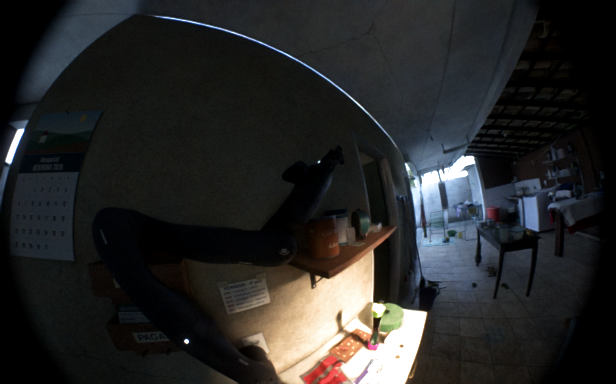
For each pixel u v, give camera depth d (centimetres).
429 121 140.2
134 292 6.7
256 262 20.8
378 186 149.8
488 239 73.3
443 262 170.6
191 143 29.1
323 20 40.6
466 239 198.9
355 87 104.1
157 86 19.7
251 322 28.8
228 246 19.0
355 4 26.9
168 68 21.0
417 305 106.2
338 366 25.8
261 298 33.2
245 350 17.9
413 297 120.9
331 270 26.1
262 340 27.5
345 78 93.6
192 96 28.9
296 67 69.9
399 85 90.9
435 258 201.8
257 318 30.4
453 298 79.1
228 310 26.1
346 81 97.2
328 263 30.5
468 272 100.5
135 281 7.4
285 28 45.6
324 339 42.7
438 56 42.5
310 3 29.1
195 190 28.9
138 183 18.0
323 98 79.2
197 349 8.9
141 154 18.7
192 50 26.3
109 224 6.4
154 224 15.5
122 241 7.6
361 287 66.6
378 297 133.9
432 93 86.7
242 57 43.3
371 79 91.0
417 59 54.8
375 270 144.8
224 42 36.7
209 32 30.3
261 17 35.1
